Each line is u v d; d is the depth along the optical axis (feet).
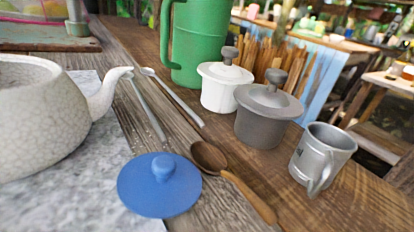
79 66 1.306
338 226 0.635
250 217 0.608
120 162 0.685
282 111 0.779
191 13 1.069
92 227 0.498
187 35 1.133
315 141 0.676
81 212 0.524
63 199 0.545
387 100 10.987
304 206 0.677
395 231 0.660
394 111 9.710
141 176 0.612
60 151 0.556
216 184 0.692
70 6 1.555
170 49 2.018
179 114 1.028
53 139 0.531
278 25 5.286
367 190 0.796
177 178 0.640
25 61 0.647
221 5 1.071
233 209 0.621
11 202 0.519
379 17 9.993
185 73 1.251
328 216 0.660
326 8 11.832
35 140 0.499
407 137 7.552
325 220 0.645
